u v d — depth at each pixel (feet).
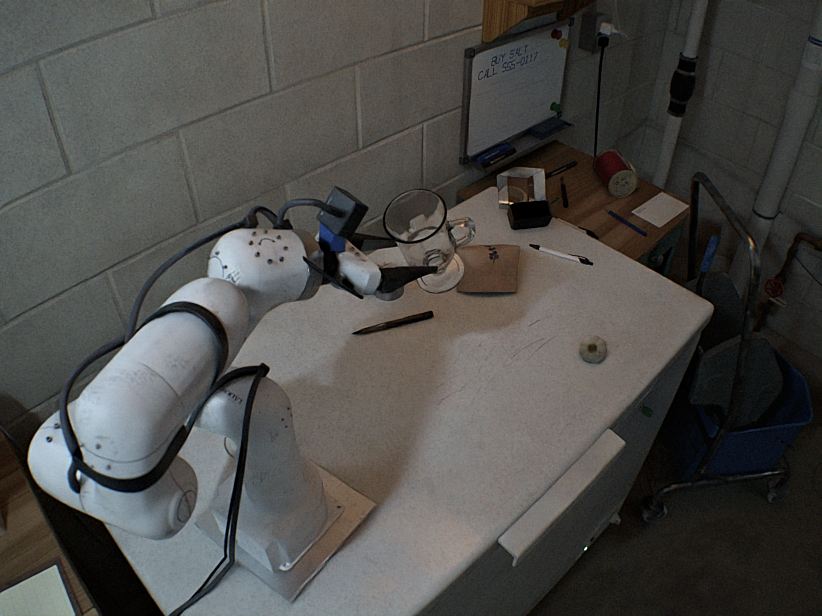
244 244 1.981
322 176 4.389
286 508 2.592
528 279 4.170
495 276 4.022
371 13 3.941
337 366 3.598
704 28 6.604
